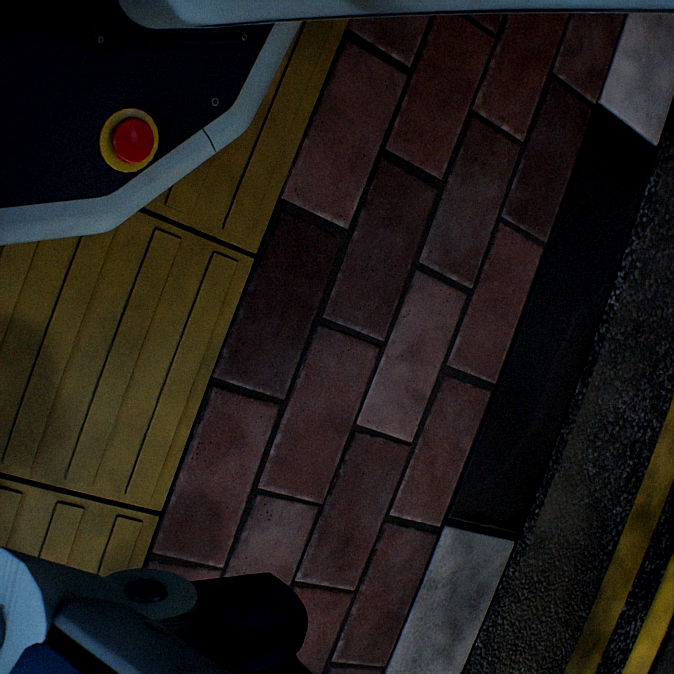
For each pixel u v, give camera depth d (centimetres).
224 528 117.2
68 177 72.4
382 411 127.8
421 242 126.1
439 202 126.5
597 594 163.9
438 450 135.0
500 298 135.9
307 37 110.1
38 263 97.9
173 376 109.2
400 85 119.1
